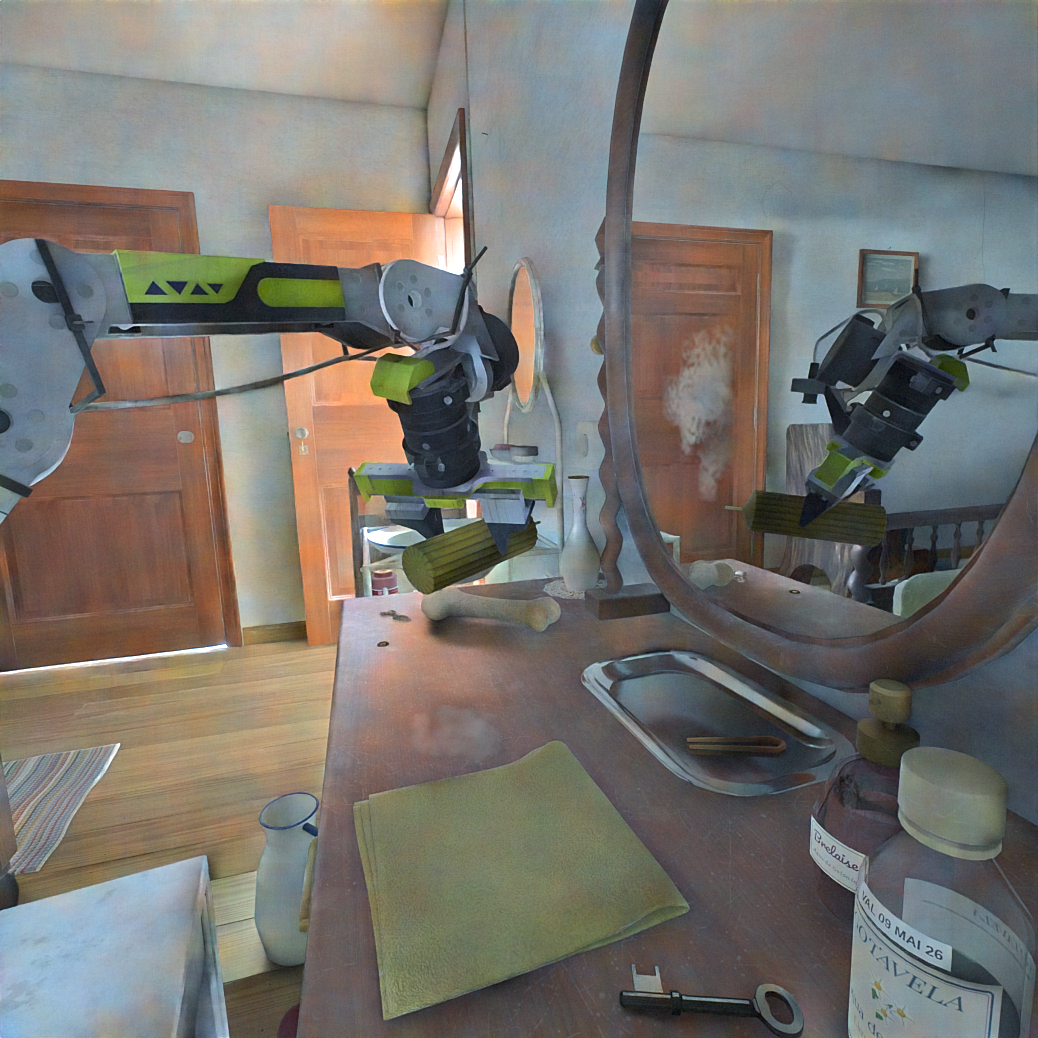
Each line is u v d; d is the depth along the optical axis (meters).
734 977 0.269
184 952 0.377
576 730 0.491
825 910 0.304
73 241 2.456
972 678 0.419
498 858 0.340
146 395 2.596
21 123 2.349
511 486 0.502
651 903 0.298
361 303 0.386
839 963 0.274
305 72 2.436
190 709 2.189
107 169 2.446
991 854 0.194
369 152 2.705
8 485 0.262
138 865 1.396
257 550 2.802
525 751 0.462
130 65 2.352
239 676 2.474
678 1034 0.245
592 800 0.377
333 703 0.558
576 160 1.052
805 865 0.335
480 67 1.688
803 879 0.325
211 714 2.144
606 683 0.564
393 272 0.397
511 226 1.493
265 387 2.718
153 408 2.612
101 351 2.529
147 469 2.632
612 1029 0.248
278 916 1.087
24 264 0.258
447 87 2.203
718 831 0.365
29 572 2.565
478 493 0.504
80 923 0.403
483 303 1.870
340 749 0.474
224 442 2.701
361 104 2.670
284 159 2.616
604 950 0.285
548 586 0.933
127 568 2.666
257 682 2.409
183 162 2.515
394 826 0.368
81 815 1.590
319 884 0.334
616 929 0.290
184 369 2.619
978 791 0.193
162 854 1.431
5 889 1.218
